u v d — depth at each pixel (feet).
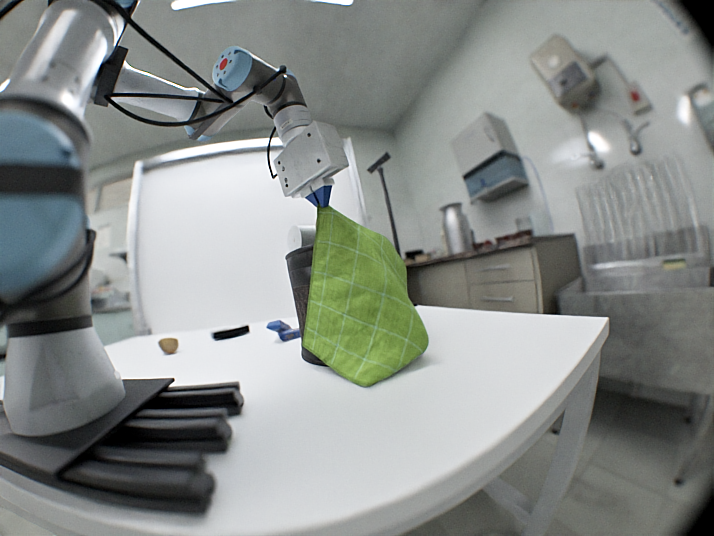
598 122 1.426
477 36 2.696
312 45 3.583
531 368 0.518
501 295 2.579
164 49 0.339
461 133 3.770
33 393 0.185
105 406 0.353
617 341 1.036
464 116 4.165
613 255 1.726
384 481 0.297
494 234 4.264
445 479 0.272
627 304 0.953
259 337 1.925
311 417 0.575
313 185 1.004
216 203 3.055
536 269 1.988
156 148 5.579
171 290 2.781
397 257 1.184
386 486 0.283
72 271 0.228
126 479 0.181
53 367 0.259
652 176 0.909
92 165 4.785
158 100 0.603
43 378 0.226
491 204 4.179
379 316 0.845
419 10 2.575
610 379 1.657
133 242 2.561
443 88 4.437
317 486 0.305
